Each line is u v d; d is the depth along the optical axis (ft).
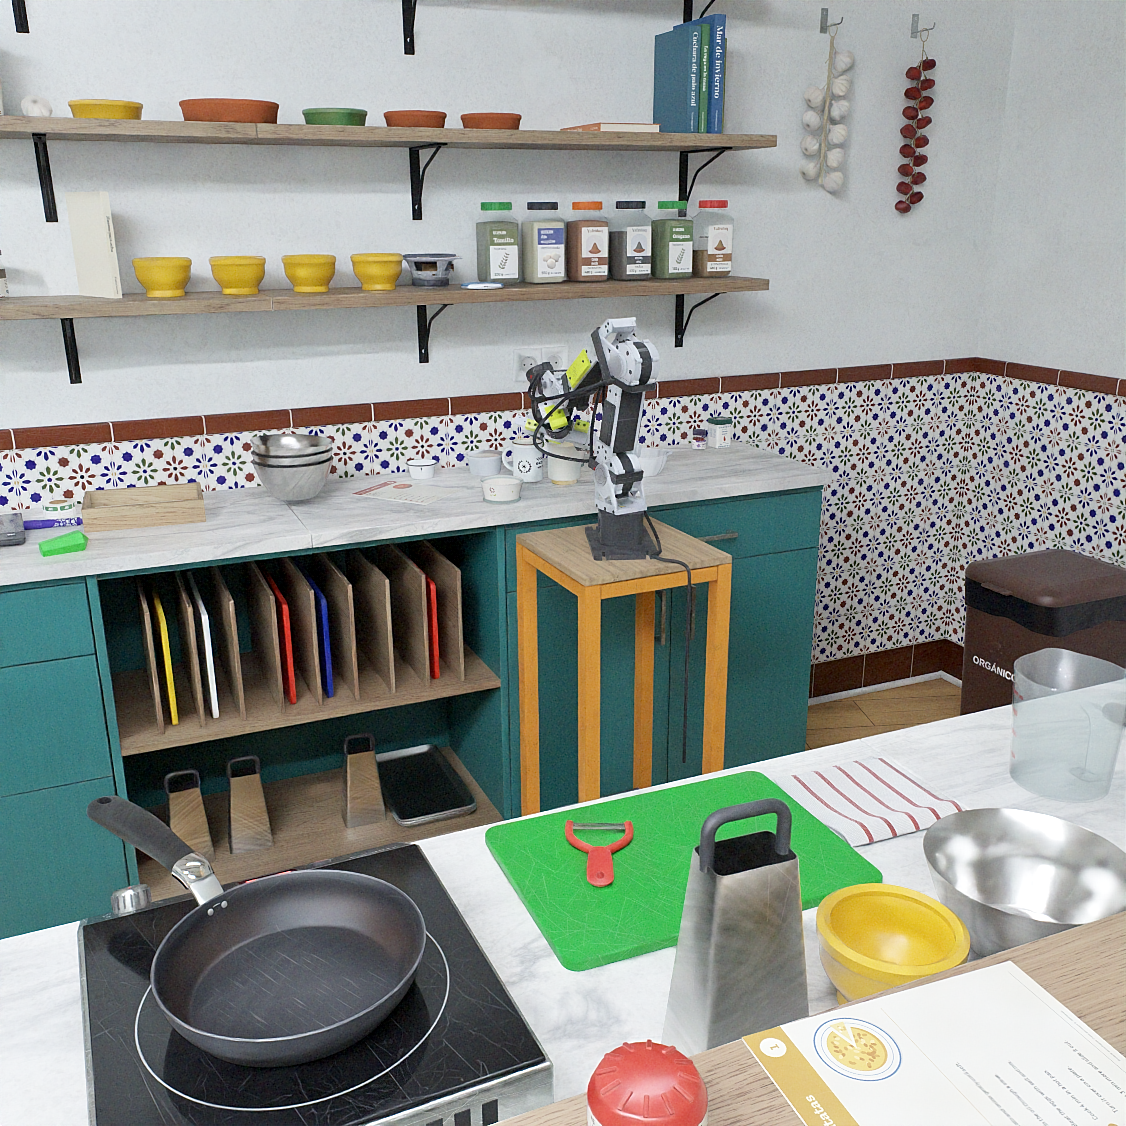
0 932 7.485
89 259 7.712
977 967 2.516
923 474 11.552
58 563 6.909
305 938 2.970
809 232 10.218
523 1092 2.549
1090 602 9.385
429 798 9.088
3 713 7.093
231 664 7.990
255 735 9.301
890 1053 2.254
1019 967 2.516
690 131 8.769
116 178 7.845
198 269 8.220
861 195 10.330
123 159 7.830
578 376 7.259
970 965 2.522
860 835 3.797
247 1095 2.469
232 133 7.312
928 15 10.082
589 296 8.639
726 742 9.564
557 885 3.517
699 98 8.727
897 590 11.861
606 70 9.033
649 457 8.926
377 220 8.636
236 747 9.263
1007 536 11.321
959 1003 2.394
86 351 8.075
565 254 9.329
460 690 8.372
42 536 7.482
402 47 8.360
